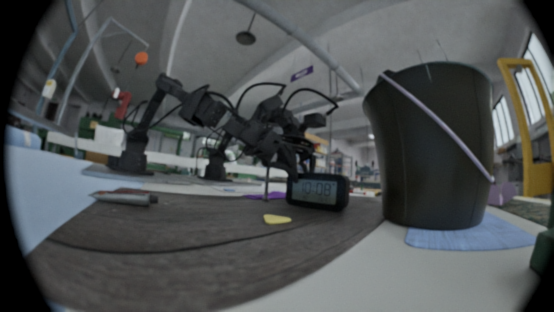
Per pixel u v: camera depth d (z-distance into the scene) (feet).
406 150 0.649
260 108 1.052
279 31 9.359
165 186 1.321
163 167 13.317
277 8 7.266
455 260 0.222
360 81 14.450
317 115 1.198
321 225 0.725
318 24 8.331
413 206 0.601
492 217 0.370
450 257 0.248
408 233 0.525
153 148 24.587
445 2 2.598
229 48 11.112
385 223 0.742
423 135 0.560
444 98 0.460
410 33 6.842
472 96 0.369
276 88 17.929
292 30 6.439
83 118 9.219
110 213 0.334
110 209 0.363
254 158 39.687
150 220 0.433
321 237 0.559
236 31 9.238
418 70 0.520
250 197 1.408
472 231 0.337
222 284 0.229
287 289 0.251
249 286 0.240
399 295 0.185
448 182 0.464
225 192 1.653
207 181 2.157
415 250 0.366
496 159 7.299
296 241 0.512
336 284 0.266
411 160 0.623
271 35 9.790
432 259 0.279
